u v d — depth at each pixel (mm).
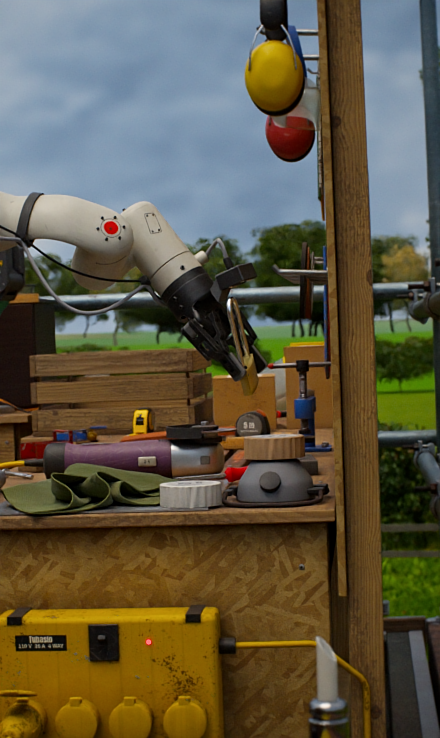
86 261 2413
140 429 4019
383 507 26702
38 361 4179
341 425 2283
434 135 4798
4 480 2735
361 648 2303
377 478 2295
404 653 4596
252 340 2465
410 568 24389
